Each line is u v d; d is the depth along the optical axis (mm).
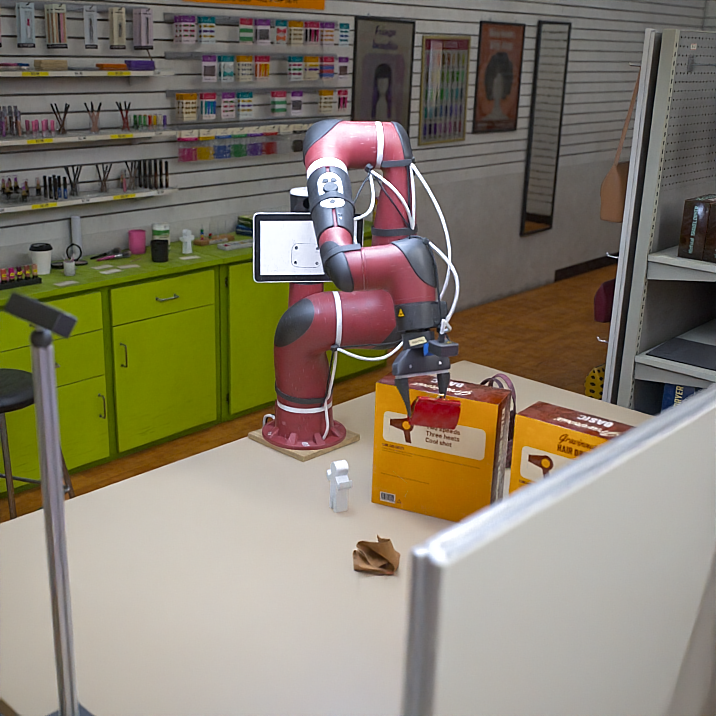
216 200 4895
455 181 6369
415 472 2037
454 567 779
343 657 1576
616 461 971
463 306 6782
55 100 4090
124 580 1775
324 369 2327
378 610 1708
